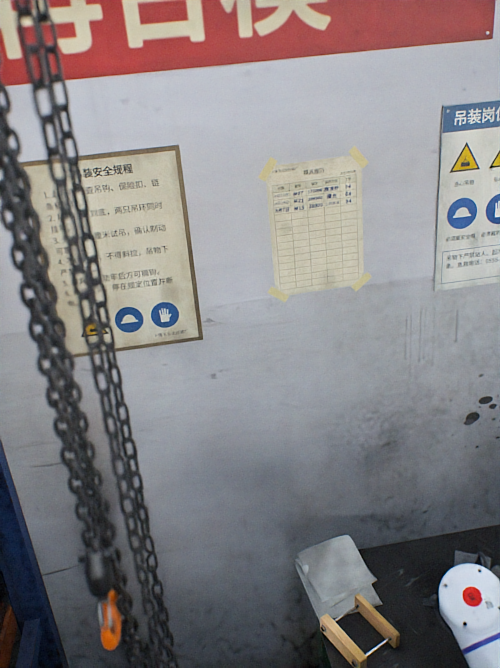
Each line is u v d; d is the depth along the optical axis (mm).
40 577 1646
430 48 1277
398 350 1560
